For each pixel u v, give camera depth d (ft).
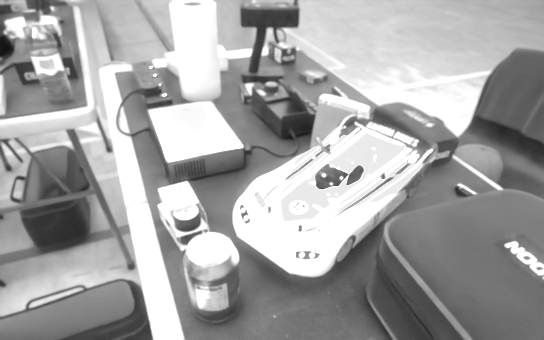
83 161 3.853
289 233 1.686
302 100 2.986
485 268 1.273
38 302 4.587
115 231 4.534
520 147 4.354
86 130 7.748
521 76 4.217
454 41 13.079
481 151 4.036
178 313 1.675
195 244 1.497
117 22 14.094
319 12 15.843
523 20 15.348
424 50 12.271
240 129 2.971
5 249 5.242
